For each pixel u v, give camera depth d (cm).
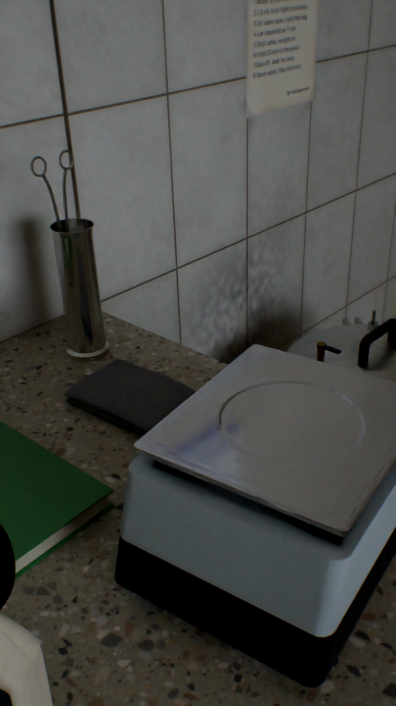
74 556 64.3
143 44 103.6
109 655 54.9
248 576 50.7
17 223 97.9
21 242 99.3
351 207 162.8
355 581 50.1
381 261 182.9
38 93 94.0
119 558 57.6
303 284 158.0
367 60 148.4
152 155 111.8
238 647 52.0
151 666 53.9
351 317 180.4
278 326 155.8
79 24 94.7
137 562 56.5
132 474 55.7
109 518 68.5
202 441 55.8
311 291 161.6
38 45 91.8
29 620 58.2
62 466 72.5
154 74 106.9
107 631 56.9
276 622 49.9
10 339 102.9
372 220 172.3
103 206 107.6
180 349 98.2
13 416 85.0
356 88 148.7
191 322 132.5
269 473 52.0
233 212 131.4
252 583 50.6
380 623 56.6
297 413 58.9
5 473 71.9
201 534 52.6
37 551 63.8
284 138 135.8
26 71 91.7
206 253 129.4
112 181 107.4
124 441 79.5
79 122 99.5
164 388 84.6
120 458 76.8
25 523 65.3
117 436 80.4
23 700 39.5
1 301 100.0
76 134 99.8
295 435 56.2
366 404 59.5
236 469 52.5
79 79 97.3
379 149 163.8
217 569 52.2
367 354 118.3
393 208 178.4
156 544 55.1
